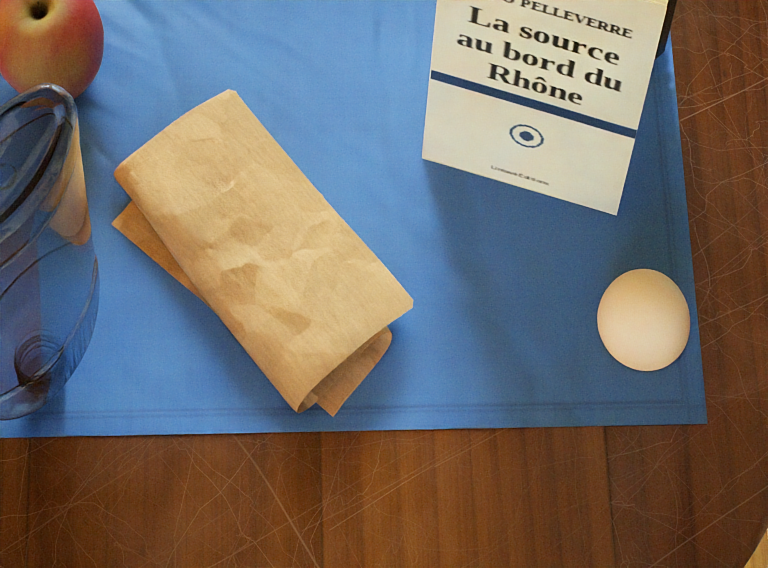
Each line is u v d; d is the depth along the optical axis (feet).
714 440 3.848
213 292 3.860
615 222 4.005
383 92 4.091
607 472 3.817
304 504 3.772
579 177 3.944
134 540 3.734
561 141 3.870
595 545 3.764
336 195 4.003
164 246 3.945
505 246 3.977
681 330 3.875
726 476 3.823
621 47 3.603
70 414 3.816
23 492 3.760
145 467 3.787
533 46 3.670
